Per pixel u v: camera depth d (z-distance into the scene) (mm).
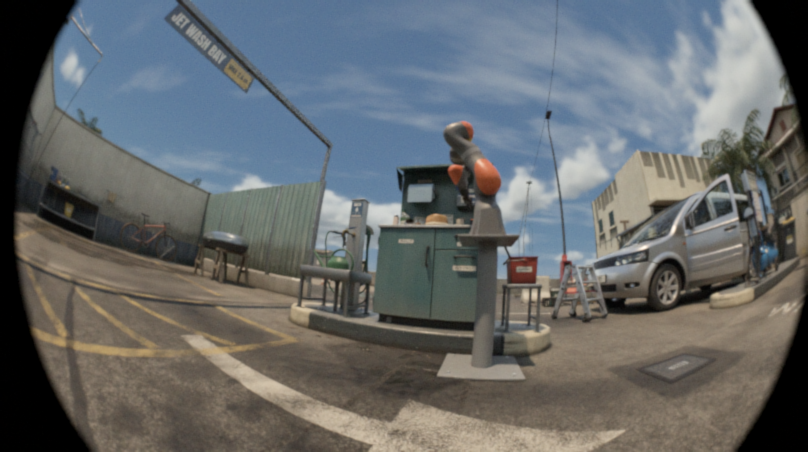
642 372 657
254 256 4394
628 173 10645
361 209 2574
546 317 3193
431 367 1192
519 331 1540
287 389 688
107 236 2397
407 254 1862
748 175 904
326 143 4515
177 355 571
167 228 3929
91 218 1926
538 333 1444
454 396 817
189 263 4881
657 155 8890
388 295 1807
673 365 558
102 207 2260
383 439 493
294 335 1488
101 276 786
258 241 4482
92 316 323
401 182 2555
